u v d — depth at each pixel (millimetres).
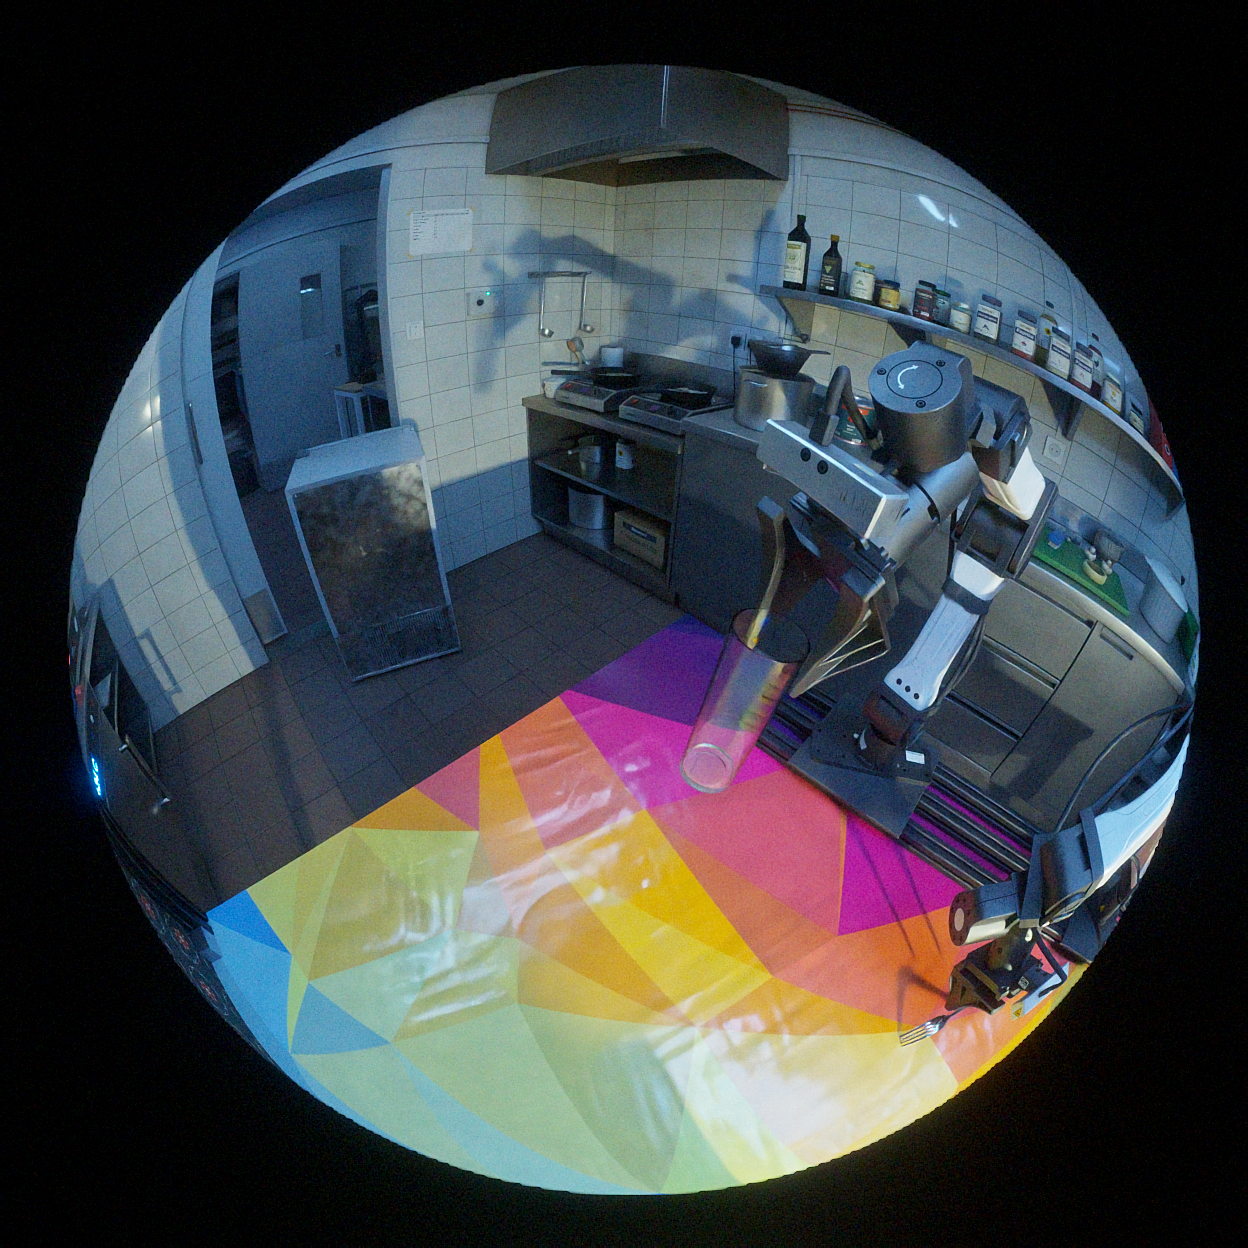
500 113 1136
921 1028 386
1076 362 858
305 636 2014
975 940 323
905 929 502
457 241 1560
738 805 660
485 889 544
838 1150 243
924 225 1137
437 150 1175
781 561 331
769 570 339
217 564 1498
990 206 828
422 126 1000
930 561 1304
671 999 452
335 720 1664
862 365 1649
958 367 216
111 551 1031
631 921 527
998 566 451
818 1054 386
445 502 2244
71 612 628
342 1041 349
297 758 1507
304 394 3103
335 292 2763
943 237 1116
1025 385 1220
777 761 721
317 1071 292
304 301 2732
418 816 614
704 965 485
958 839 594
